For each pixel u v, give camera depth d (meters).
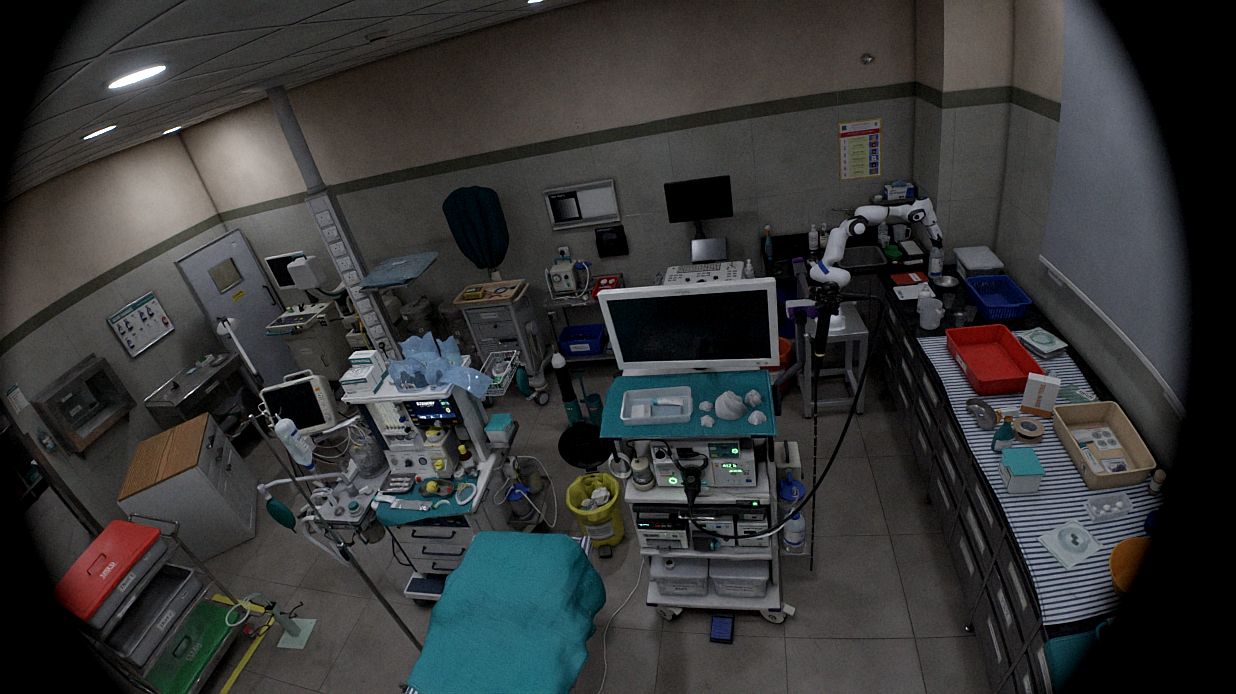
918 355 2.850
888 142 3.549
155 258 4.440
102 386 3.989
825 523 2.882
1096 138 1.964
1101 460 1.831
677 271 3.954
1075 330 2.403
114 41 0.799
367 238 4.898
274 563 3.464
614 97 3.796
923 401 2.783
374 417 2.604
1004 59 2.699
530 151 4.135
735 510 2.057
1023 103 2.652
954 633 2.176
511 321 4.175
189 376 4.512
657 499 2.109
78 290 3.749
